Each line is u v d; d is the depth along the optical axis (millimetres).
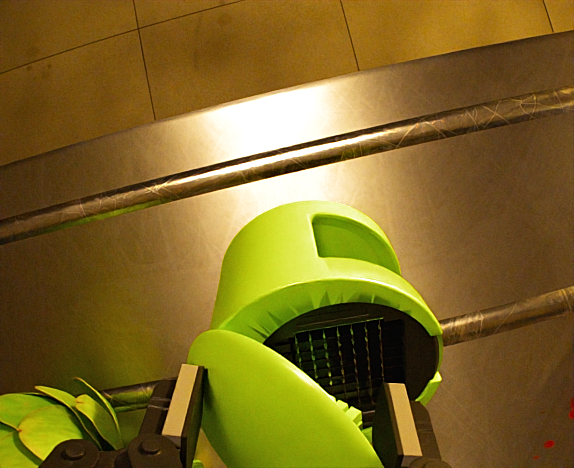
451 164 325
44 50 1223
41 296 340
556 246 320
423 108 326
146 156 337
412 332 216
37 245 341
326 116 330
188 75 1198
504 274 322
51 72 1220
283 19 1187
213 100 1194
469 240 323
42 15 1225
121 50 1210
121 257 337
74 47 1218
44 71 1222
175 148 336
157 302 335
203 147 334
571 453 316
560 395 318
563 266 319
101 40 1213
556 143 321
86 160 339
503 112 320
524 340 320
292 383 170
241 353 181
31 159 343
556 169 320
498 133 323
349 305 207
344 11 1178
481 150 324
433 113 326
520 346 320
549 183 321
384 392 187
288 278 204
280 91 333
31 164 342
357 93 329
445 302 324
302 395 169
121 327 336
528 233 321
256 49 1189
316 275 202
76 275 338
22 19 1229
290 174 331
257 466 188
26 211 341
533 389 319
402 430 168
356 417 181
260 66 1188
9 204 342
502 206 322
